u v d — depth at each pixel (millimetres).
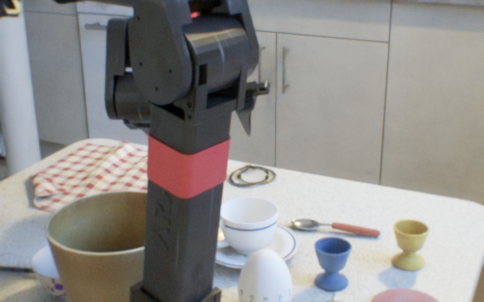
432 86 2282
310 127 2523
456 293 886
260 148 2643
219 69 521
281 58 2481
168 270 602
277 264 814
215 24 528
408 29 2253
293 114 2535
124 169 1267
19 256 983
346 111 2442
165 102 516
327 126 2493
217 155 568
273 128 2590
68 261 689
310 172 2586
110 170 1248
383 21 2280
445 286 901
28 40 2955
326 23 2365
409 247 927
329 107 2465
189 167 549
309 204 1129
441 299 874
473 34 2171
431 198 1145
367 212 1100
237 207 998
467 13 2158
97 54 2810
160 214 585
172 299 611
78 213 790
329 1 2335
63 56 2902
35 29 2918
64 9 2818
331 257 873
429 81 2281
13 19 2584
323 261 883
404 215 1089
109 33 795
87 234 802
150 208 594
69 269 695
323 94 2458
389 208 1112
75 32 2833
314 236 1029
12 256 983
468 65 2210
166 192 573
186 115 526
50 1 2835
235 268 948
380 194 1161
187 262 597
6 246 1009
